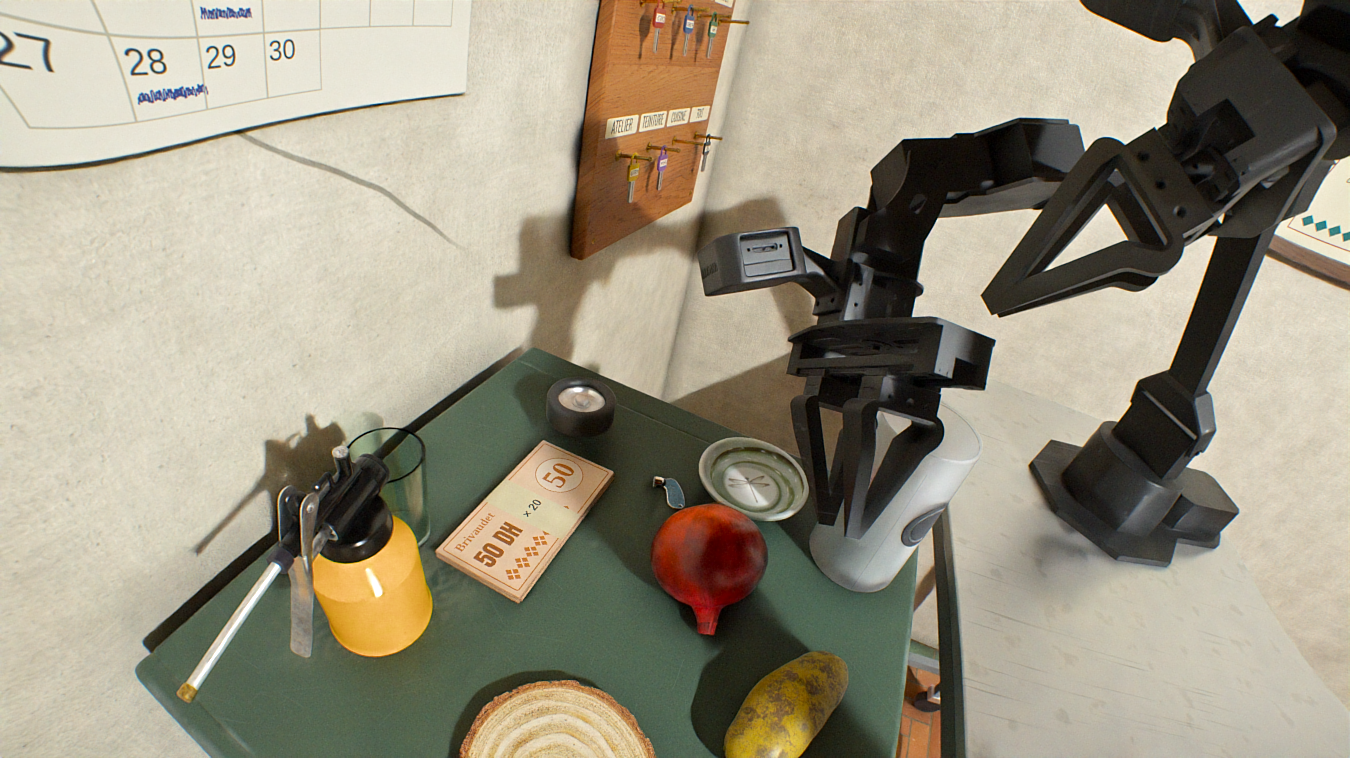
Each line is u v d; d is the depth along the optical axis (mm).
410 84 331
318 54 257
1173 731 357
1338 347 722
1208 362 448
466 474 425
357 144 322
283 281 310
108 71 167
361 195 343
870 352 348
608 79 530
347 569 260
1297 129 111
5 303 167
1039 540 528
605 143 581
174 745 303
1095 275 180
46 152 159
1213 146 167
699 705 315
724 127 986
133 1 165
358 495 256
